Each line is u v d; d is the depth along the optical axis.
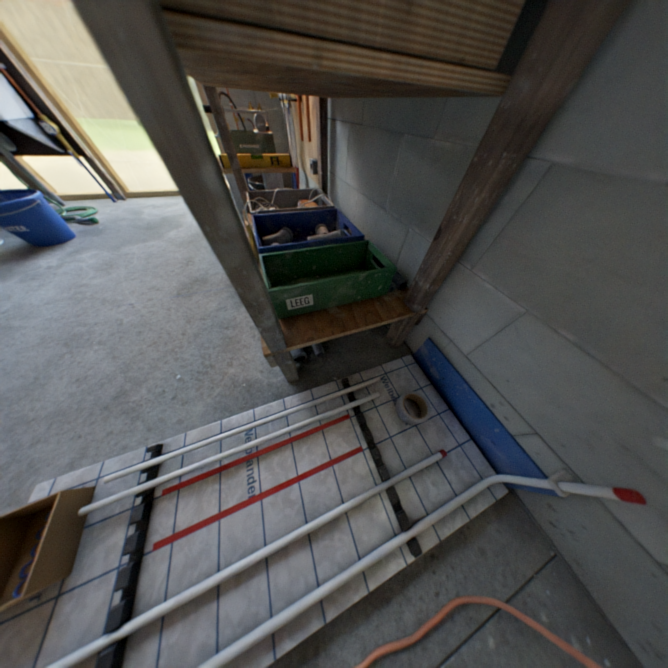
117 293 0.893
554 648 0.349
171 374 0.650
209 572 0.365
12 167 1.330
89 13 0.106
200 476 0.456
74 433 0.524
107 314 0.807
